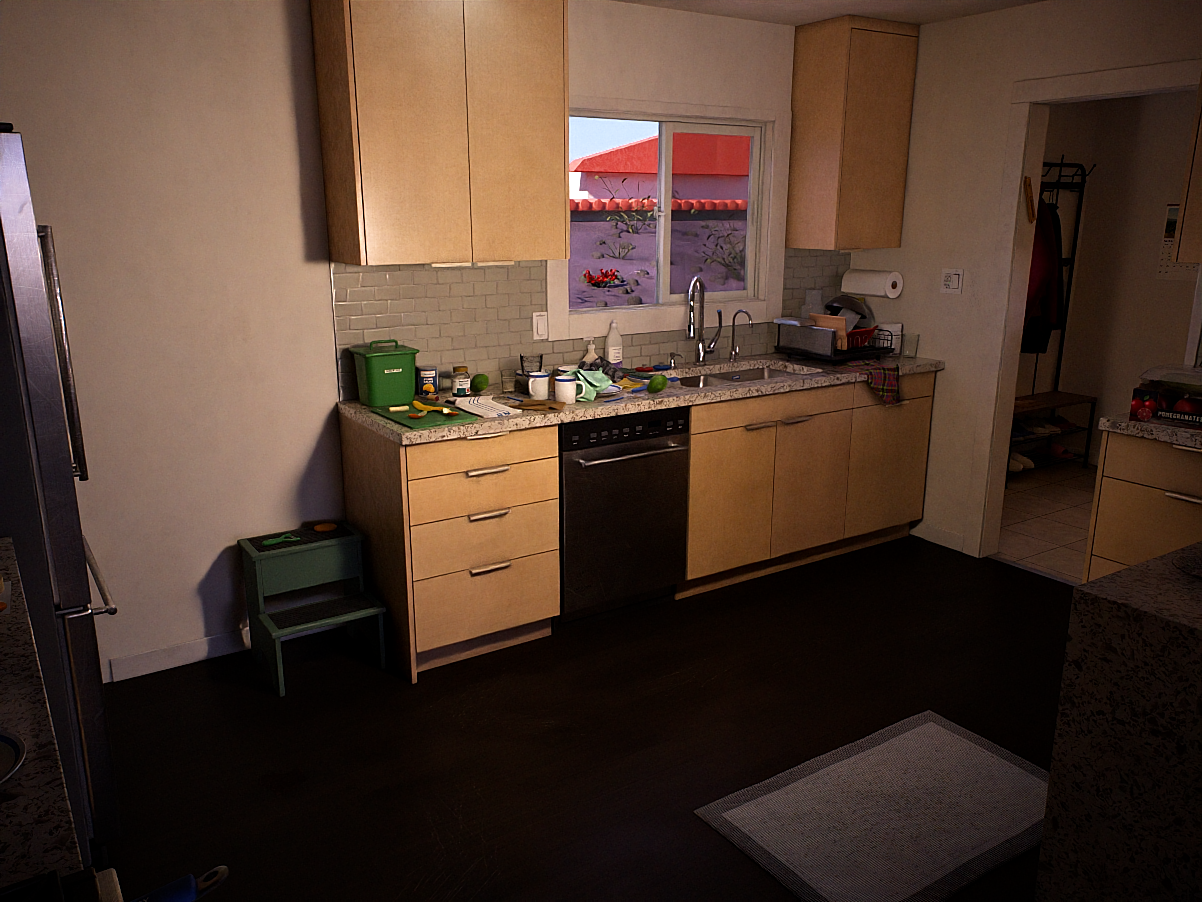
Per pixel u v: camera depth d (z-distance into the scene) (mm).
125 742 3001
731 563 4112
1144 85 3668
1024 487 5724
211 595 3511
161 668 3455
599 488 3629
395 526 3276
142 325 3194
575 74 3880
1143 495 3286
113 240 3095
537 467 3454
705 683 3362
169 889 890
